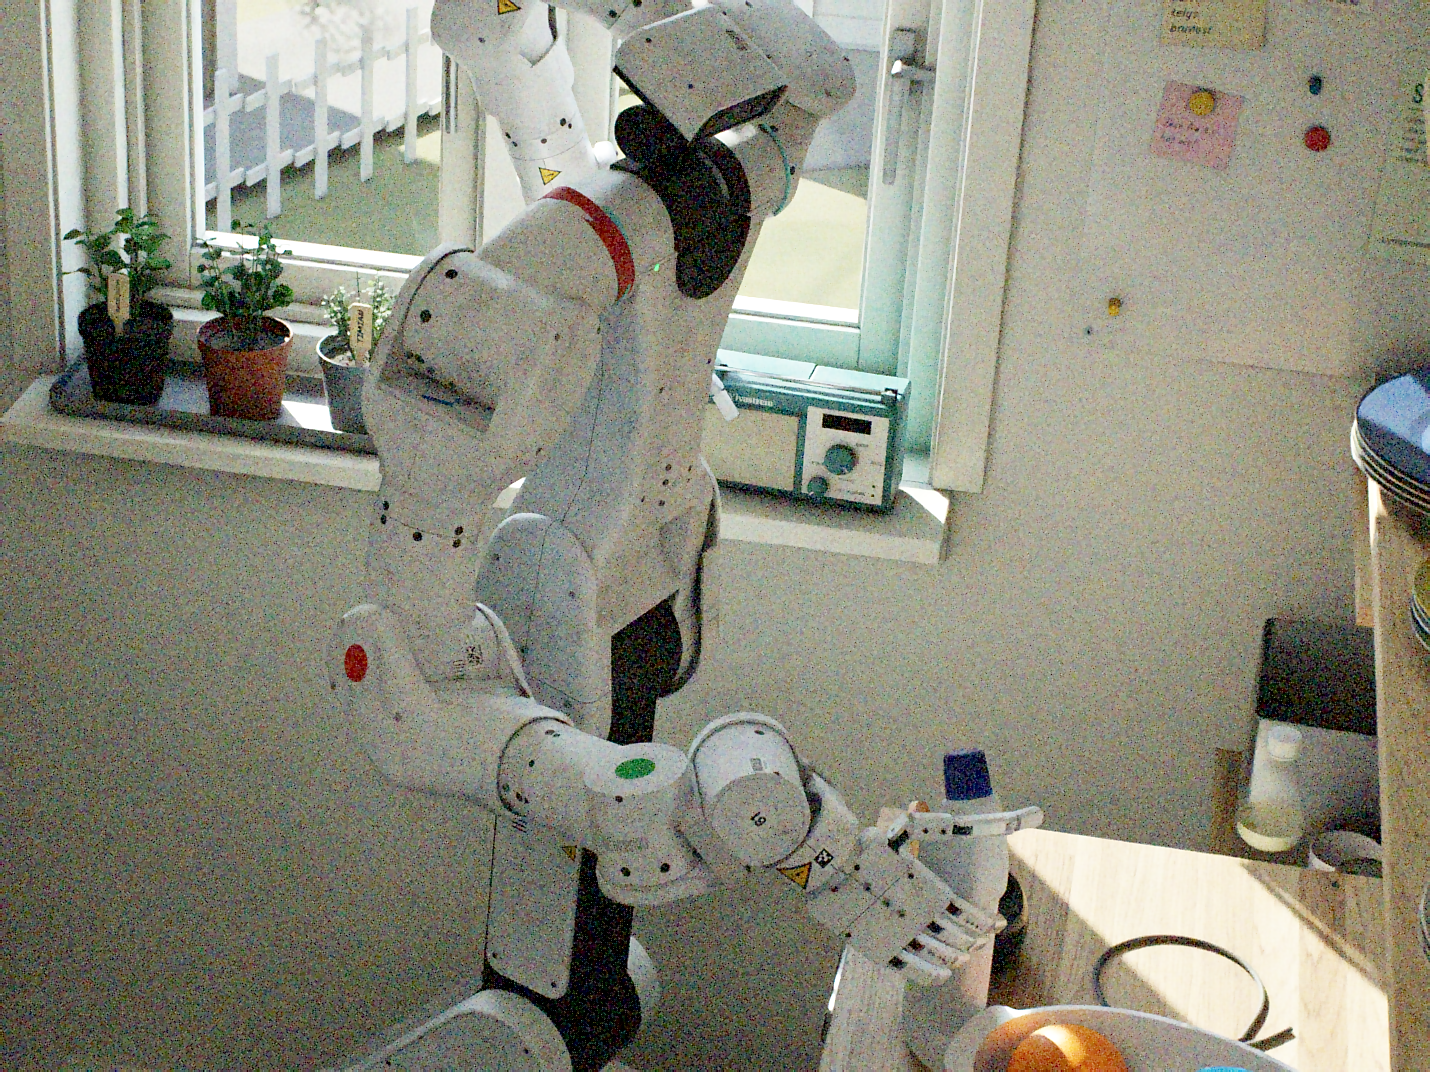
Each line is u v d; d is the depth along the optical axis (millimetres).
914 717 3314
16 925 3670
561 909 2825
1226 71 2917
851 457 3071
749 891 3456
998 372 3113
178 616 3428
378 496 2404
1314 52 2893
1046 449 3143
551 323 2324
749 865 2216
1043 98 2974
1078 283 3042
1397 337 3007
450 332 2348
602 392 2567
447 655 2390
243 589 3396
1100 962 2609
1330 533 3128
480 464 2335
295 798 3511
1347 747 2964
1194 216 2988
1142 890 2717
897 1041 2504
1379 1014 2572
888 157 3113
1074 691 3264
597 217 2398
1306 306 3009
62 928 3659
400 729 2345
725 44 2458
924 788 3353
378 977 3606
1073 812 3332
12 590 3452
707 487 2716
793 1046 3542
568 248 2382
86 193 3294
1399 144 2918
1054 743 3298
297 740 3474
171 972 3659
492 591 2648
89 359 3217
